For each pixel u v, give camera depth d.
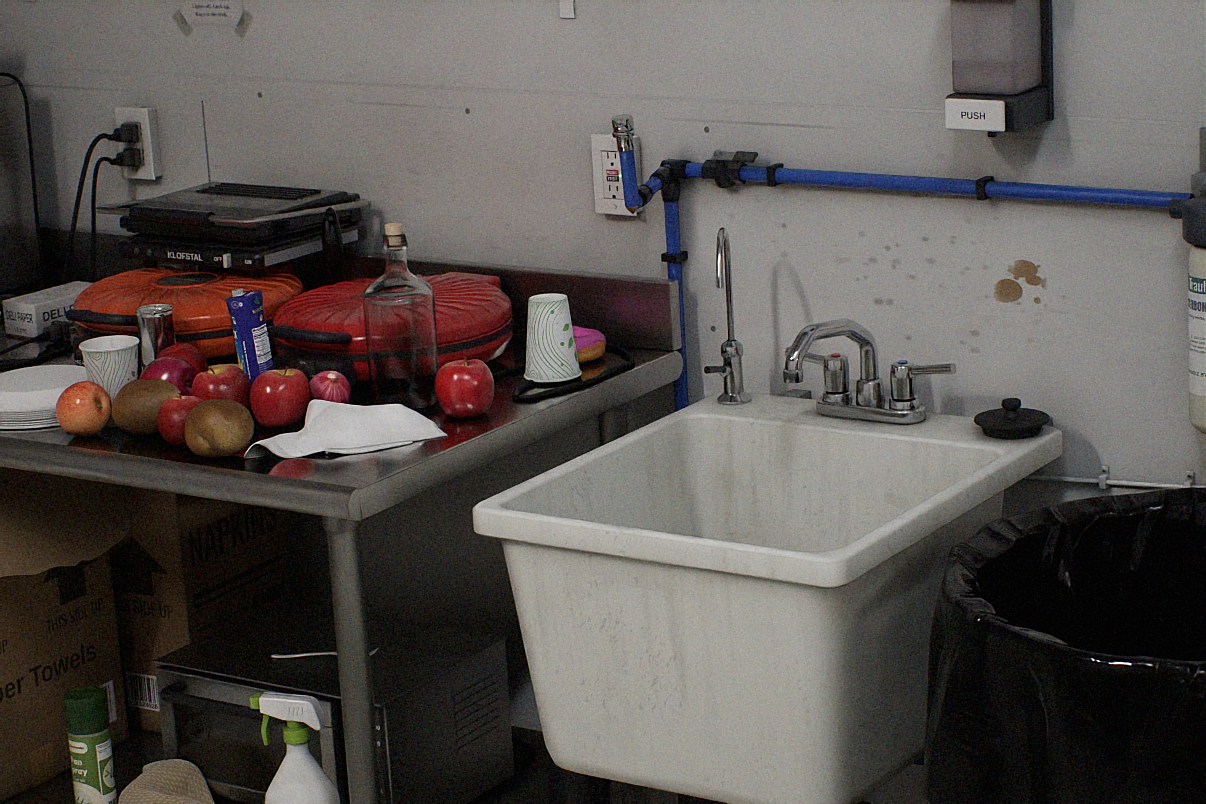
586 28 4.149
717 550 3.427
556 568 3.590
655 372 4.092
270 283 4.246
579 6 4.147
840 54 3.930
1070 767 3.157
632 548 3.497
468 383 3.813
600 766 3.662
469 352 4.005
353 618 3.672
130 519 4.293
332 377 3.879
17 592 4.215
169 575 4.372
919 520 3.495
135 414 3.807
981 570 3.476
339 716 3.961
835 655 3.425
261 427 3.856
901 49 3.877
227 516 4.431
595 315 4.189
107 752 4.072
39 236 4.706
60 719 4.316
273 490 3.611
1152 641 3.675
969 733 3.283
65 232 4.742
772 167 4.000
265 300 4.193
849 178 3.941
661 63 4.093
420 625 4.199
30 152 4.671
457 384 3.813
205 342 4.147
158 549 4.370
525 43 4.215
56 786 4.282
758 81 4.012
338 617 3.676
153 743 4.427
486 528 3.616
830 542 3.913
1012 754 3.262
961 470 3.784
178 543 4.346
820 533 3.920
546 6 4.178
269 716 3.829
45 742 4.295
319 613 4.277
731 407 4.010
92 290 4.270
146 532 4.374
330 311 4.037
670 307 4.112
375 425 3.764
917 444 3.815
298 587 4.735
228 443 3.686
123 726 4.433
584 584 3.574
